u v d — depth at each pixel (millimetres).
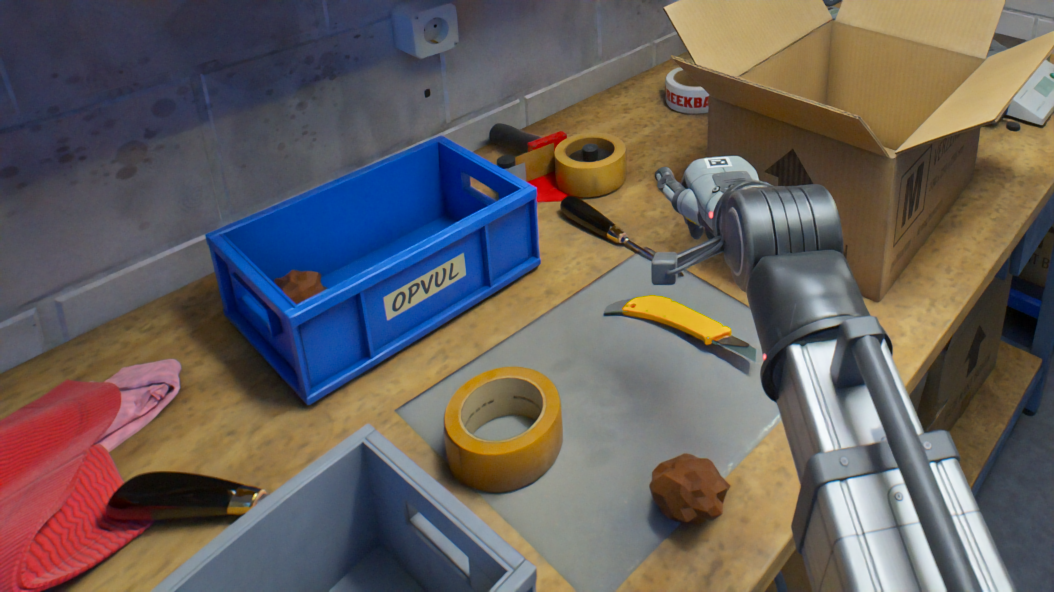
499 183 1011
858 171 948
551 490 734
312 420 795
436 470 748
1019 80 941
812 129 958
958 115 929
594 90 1500
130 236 922
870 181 942
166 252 960
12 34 800
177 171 946
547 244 1074
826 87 1358
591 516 711
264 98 1013
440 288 917
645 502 726
